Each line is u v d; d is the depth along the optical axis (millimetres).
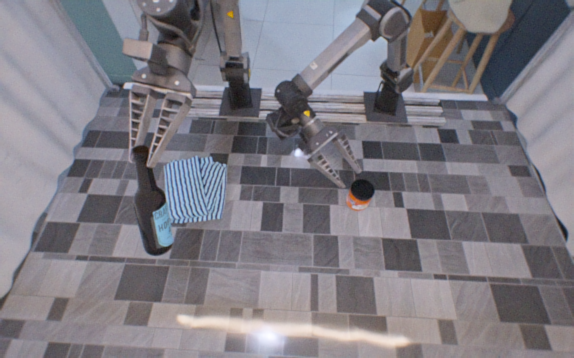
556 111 879
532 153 944
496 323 714
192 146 985
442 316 723
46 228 843
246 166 944
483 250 804
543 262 787
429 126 1022
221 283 765
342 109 1052
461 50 2384
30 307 739
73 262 794
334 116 1025
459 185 905
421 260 791
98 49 1890
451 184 907
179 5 423
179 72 478
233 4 791
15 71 756
